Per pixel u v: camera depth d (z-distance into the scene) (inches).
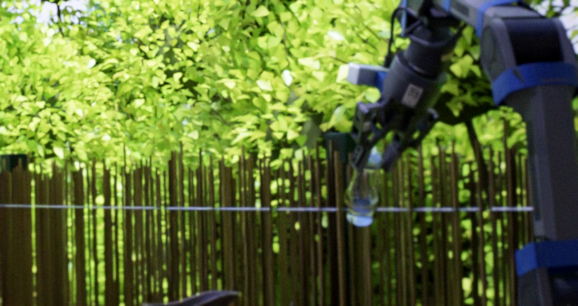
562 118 52.11
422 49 66.46
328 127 98.24
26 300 112.39
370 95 90.83
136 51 146.26
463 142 117.09
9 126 139.71
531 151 52.46
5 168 118.47
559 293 49.85
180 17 152.60
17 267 114.72
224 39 112.70
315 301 80.47
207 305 59.98
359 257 77.45
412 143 70.27
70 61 147.51
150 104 148.22
